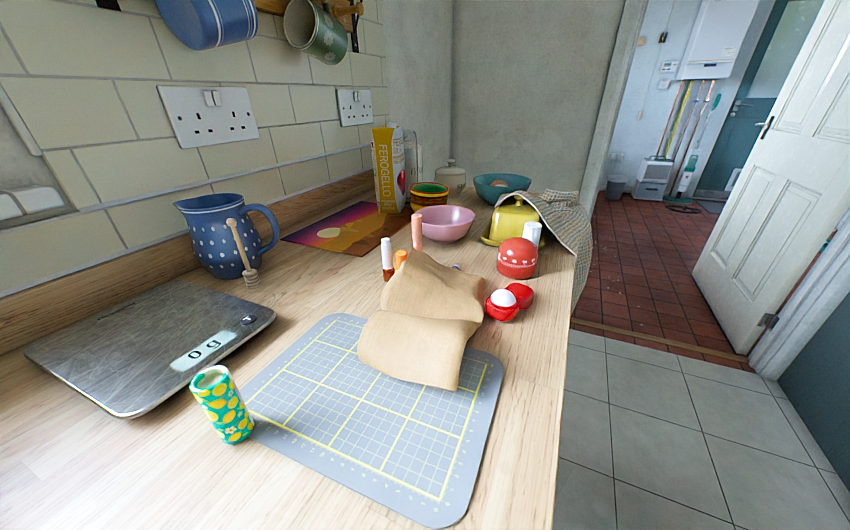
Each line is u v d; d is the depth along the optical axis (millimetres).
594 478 1072
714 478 1066
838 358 1155
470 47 1316
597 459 1127
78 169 390
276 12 564
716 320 1802
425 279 397
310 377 319
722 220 1976
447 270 460
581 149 1324
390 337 320
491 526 209
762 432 1208
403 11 963
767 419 1255
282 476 238
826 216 1205
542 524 209
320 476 238
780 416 1266
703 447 1160
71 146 381
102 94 396
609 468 1099
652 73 3493
